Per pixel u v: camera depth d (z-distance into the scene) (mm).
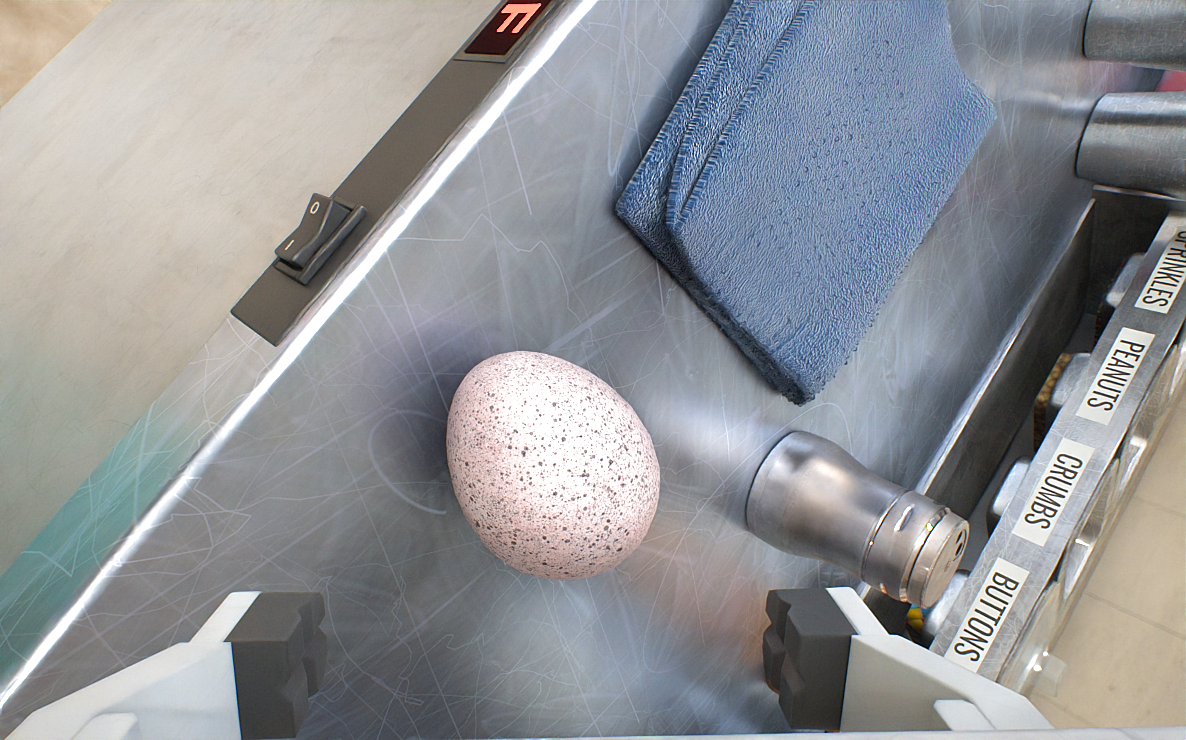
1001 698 97
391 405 201
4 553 238
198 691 104
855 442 452
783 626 123
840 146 297
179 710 102
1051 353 736
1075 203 623
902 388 479
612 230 238
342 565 208
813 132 279
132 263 323
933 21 312
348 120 295
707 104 234
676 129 233
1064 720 638
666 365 285
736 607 411
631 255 249
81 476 241
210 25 488
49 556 176
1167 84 617
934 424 554
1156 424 726
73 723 89
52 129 546
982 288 525
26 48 797
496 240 207
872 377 436
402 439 207
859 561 339
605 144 223
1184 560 658
